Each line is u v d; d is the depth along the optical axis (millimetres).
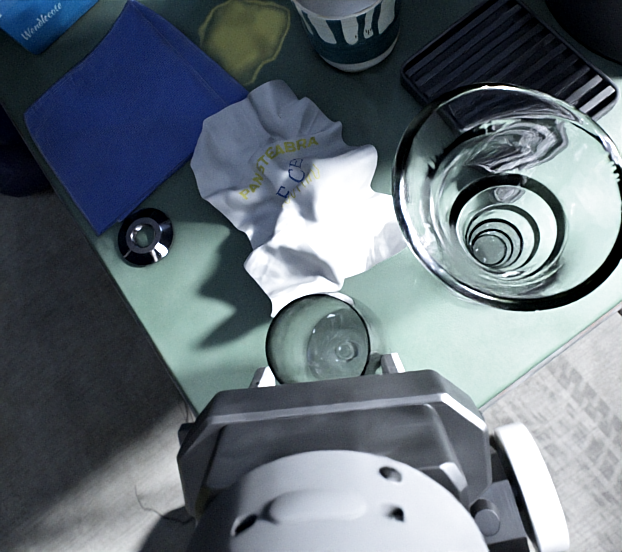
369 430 189
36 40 509
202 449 209
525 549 809
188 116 473
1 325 1279
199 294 442
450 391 211
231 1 500
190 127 471
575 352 1029
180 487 1115
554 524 807
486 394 384
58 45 527
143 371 1186
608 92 397
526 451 851
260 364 419
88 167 481
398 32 427
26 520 1161
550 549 827
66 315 1252
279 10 488
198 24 501
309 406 206
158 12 513
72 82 507
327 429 193
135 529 1113
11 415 1222
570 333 382
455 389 220
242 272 439
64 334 1242
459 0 456
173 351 435
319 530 117
